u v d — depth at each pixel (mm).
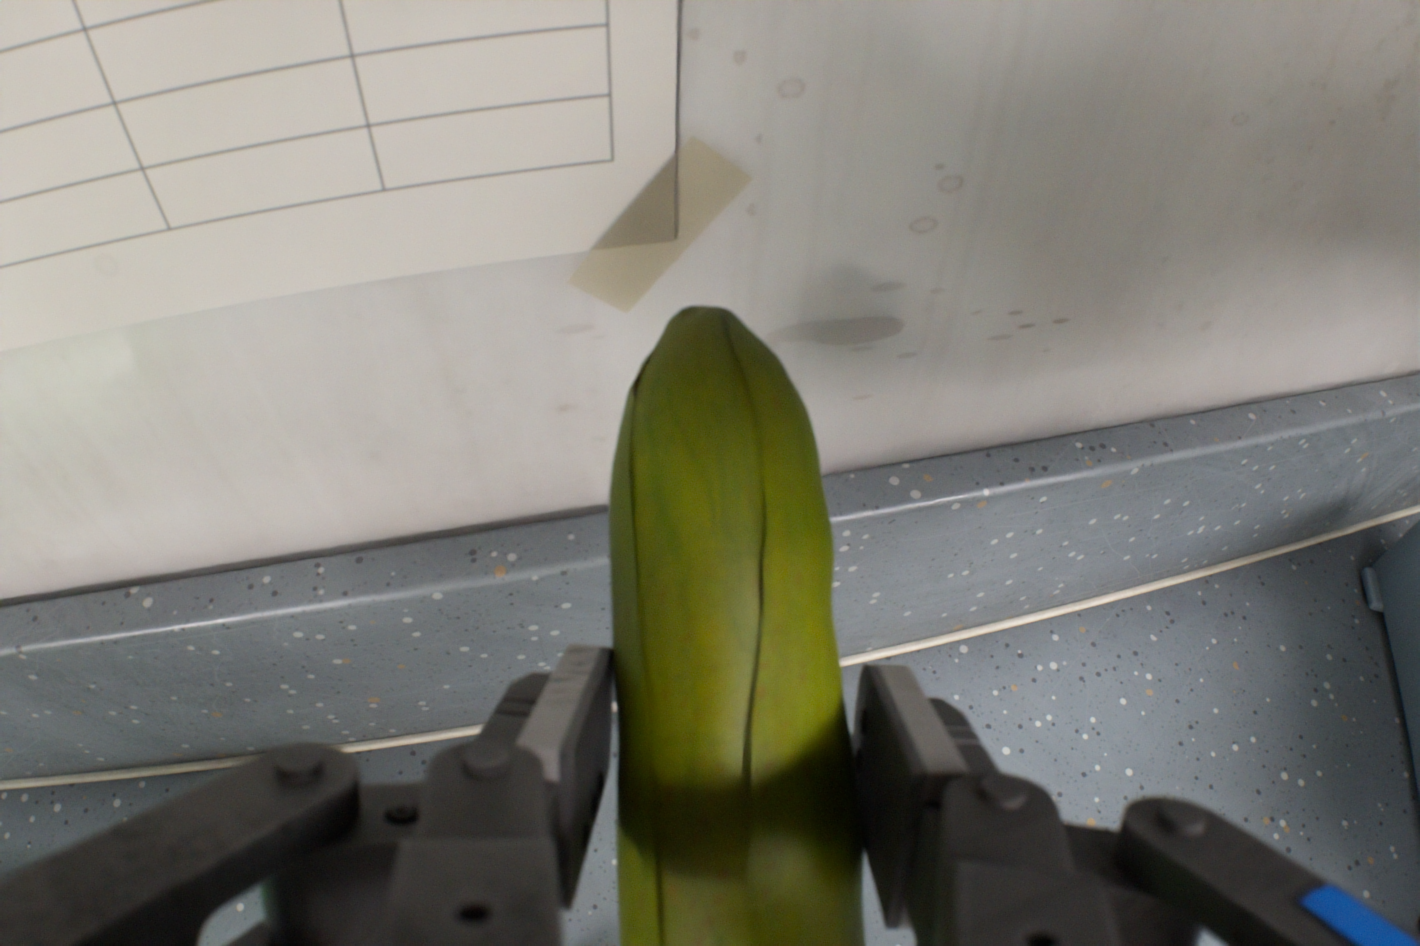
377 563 232
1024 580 309
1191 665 323
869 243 199
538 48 142
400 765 293
